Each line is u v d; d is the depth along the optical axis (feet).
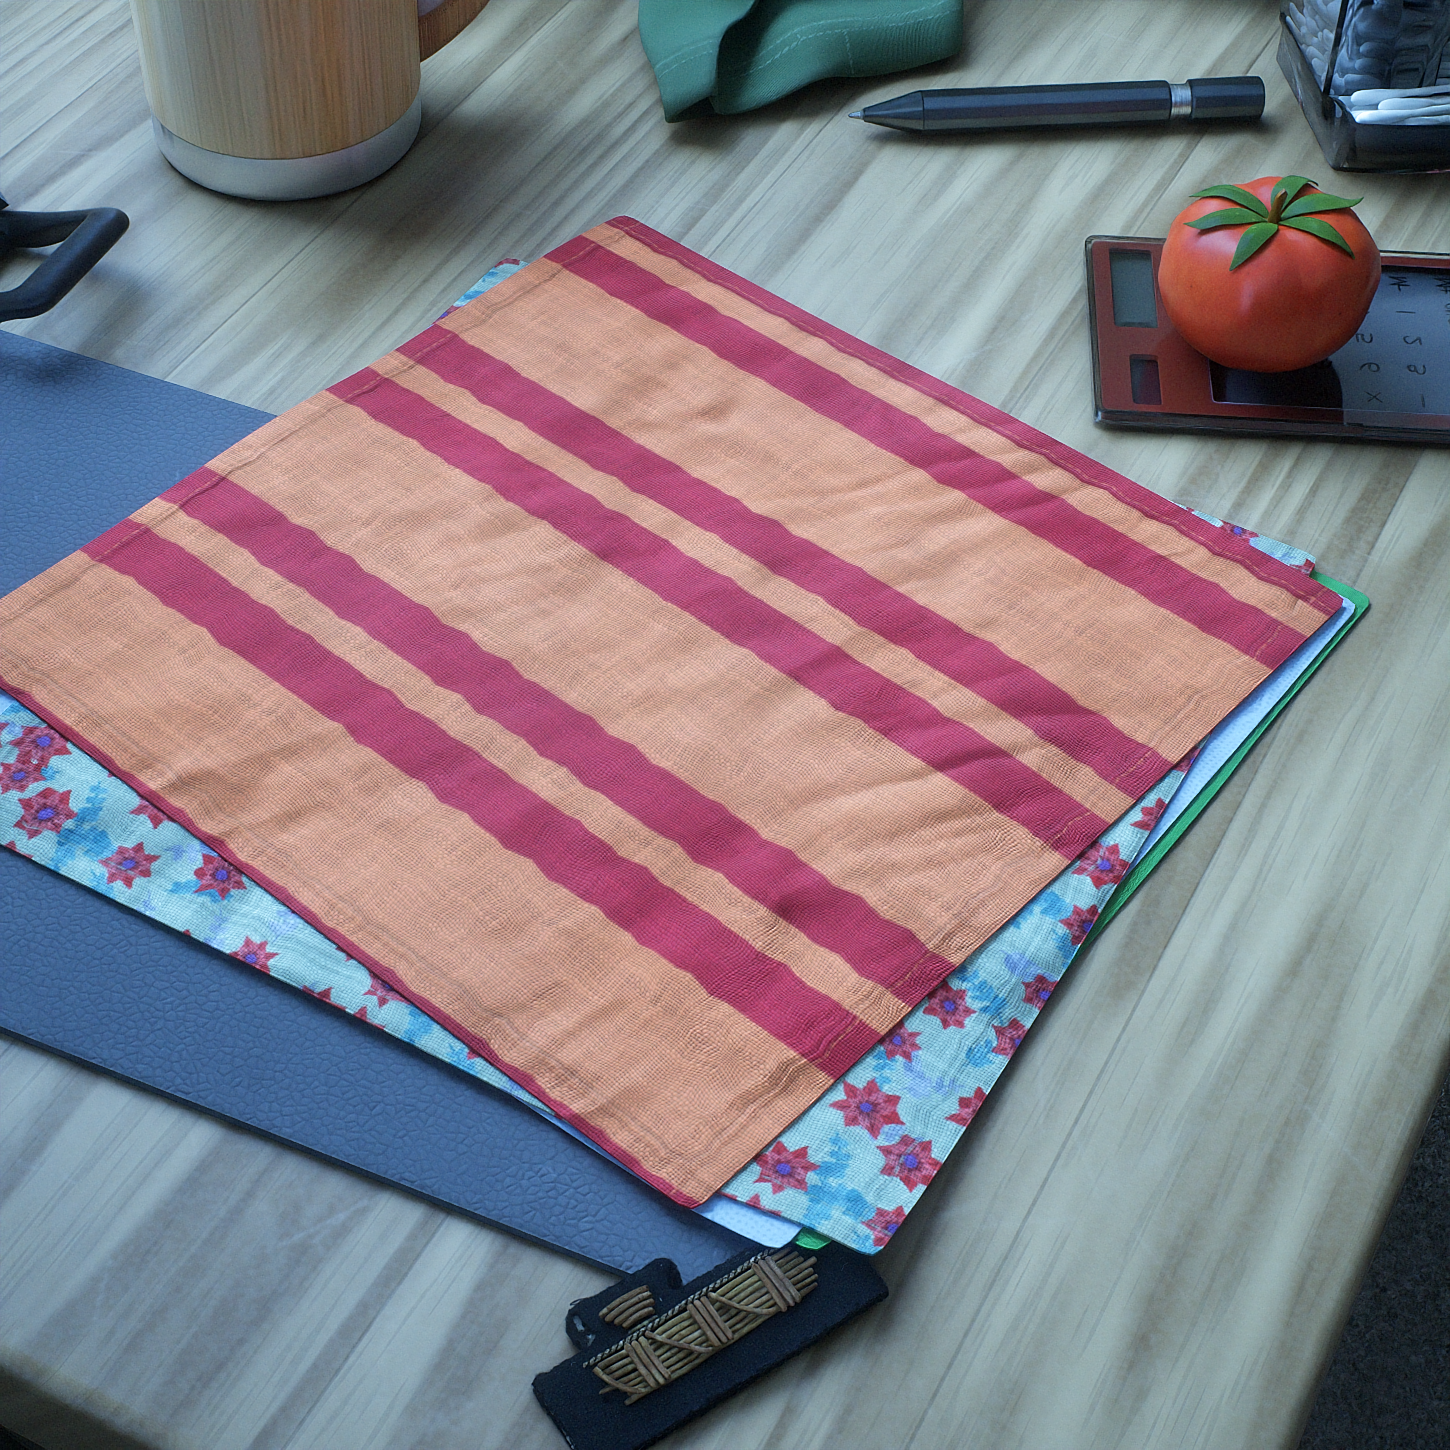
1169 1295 1.731
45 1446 1.733
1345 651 2.156
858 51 2.701
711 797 1.997
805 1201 1.739
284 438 2.279
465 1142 1.792
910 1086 1.822
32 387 2.340
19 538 2.203
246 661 2.087
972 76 2.740
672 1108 1.797
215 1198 1.767
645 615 2.134
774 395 2.346
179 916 1.912
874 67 2.712
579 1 2.824
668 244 2.515
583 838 1.966
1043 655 2.113
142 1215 1.756
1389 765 2.068
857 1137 1.787
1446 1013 1.899
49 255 2.490
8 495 2.240
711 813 1.986
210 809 1.977
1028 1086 1.845
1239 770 2.061
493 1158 1.783
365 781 2.001
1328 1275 1.744
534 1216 1.752
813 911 1.921
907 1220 1.767
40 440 2.290
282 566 2.165
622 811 1.985
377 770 2.009
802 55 2.676
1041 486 2.268
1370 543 2.249
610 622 2.127
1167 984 1.911
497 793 1.995
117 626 2.111
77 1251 1.736
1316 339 2.292
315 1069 1.831
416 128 2.612
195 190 2.568
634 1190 1.768
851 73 2.695
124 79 2.701
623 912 1.917
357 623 2.120
